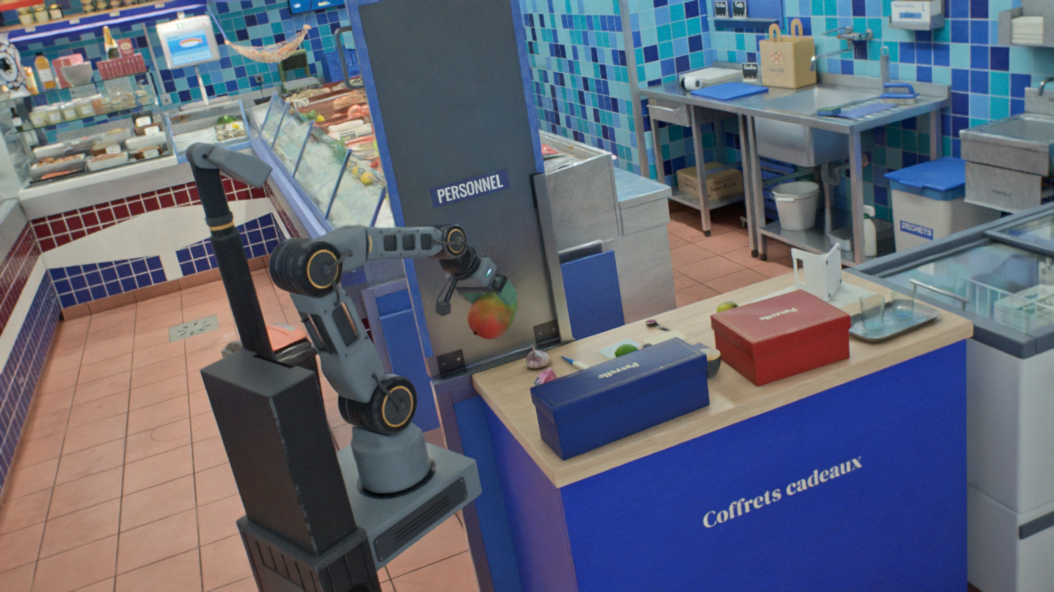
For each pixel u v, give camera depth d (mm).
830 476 2146
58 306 6201
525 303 2399
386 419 1692
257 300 1699
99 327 6042
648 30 5798
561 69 6881
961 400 2230
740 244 5427
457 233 1820
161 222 6335
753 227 5131
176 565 3338
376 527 1649
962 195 3896
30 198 6014
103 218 6199
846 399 2099
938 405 2207
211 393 1590
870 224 4359
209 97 8616
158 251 6379
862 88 4718
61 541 3629
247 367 1562
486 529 2515
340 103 6077
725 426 1985
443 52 2124
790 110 4904
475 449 2435
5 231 5381
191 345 5432
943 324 2167
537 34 7136
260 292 6146
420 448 1755
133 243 6308
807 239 4766
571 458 1899
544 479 1988
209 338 5490
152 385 4962
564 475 1872
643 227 3572
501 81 2194
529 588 2463
